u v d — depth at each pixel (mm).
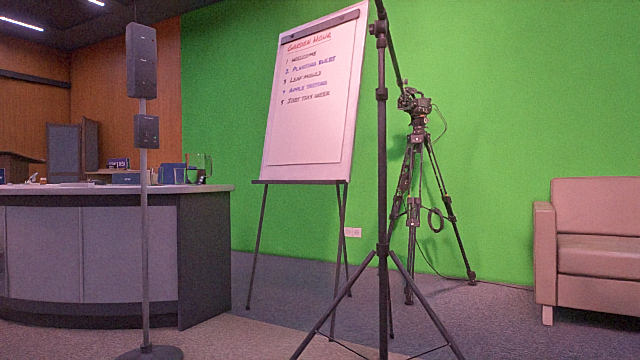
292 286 2705
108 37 5110
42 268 1941
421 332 1886
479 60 2803
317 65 2157
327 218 3475
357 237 3326
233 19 4011
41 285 1945
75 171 5346
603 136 2439
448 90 2918
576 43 2503
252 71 3892
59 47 5478
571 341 1768
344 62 2019
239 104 3988
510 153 2710
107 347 1750
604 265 1811
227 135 4081
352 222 3348
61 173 5277
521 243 2684
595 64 2453
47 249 1933
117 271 1905
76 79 5569
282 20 3692
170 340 1820
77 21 4646
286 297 2458
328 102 2045
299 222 3631
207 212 2075
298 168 2119
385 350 1328
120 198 1897
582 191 2316
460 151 2881
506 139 2721
